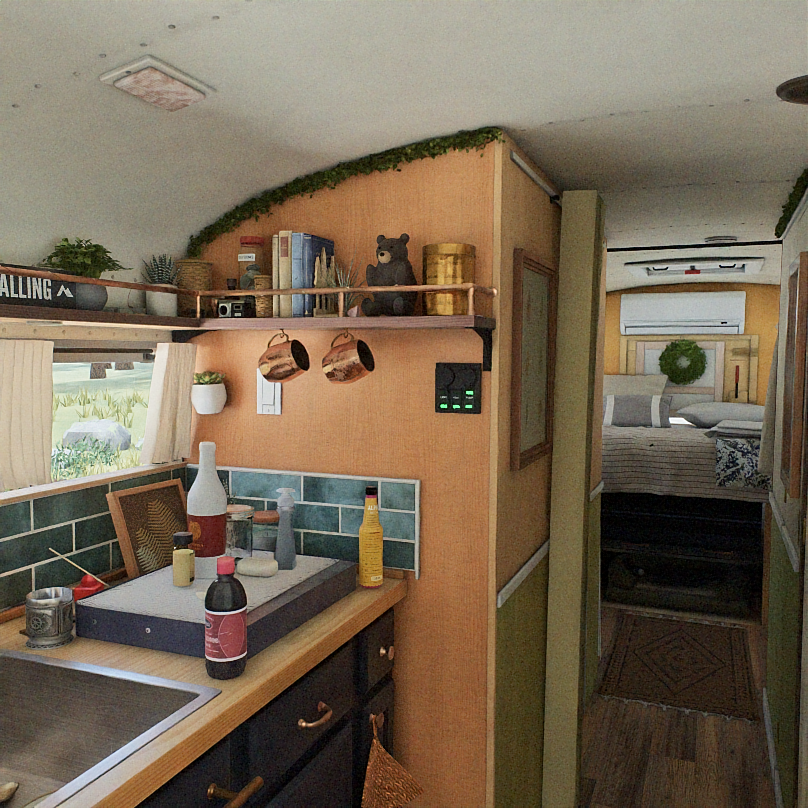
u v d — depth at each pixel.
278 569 1.706
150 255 1.915
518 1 1.123
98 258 1.571
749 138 1.822
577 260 2.236
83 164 1.494
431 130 1.688
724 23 1.200
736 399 5.443
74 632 1.492
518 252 1.846
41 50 1.124
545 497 2.297
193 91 1.300
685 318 5.366
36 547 1.628
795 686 2.150
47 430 1.604
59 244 1.573
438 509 1.822
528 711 2.163
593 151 1.941
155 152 1.539
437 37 1.232
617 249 3.359
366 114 1.549
